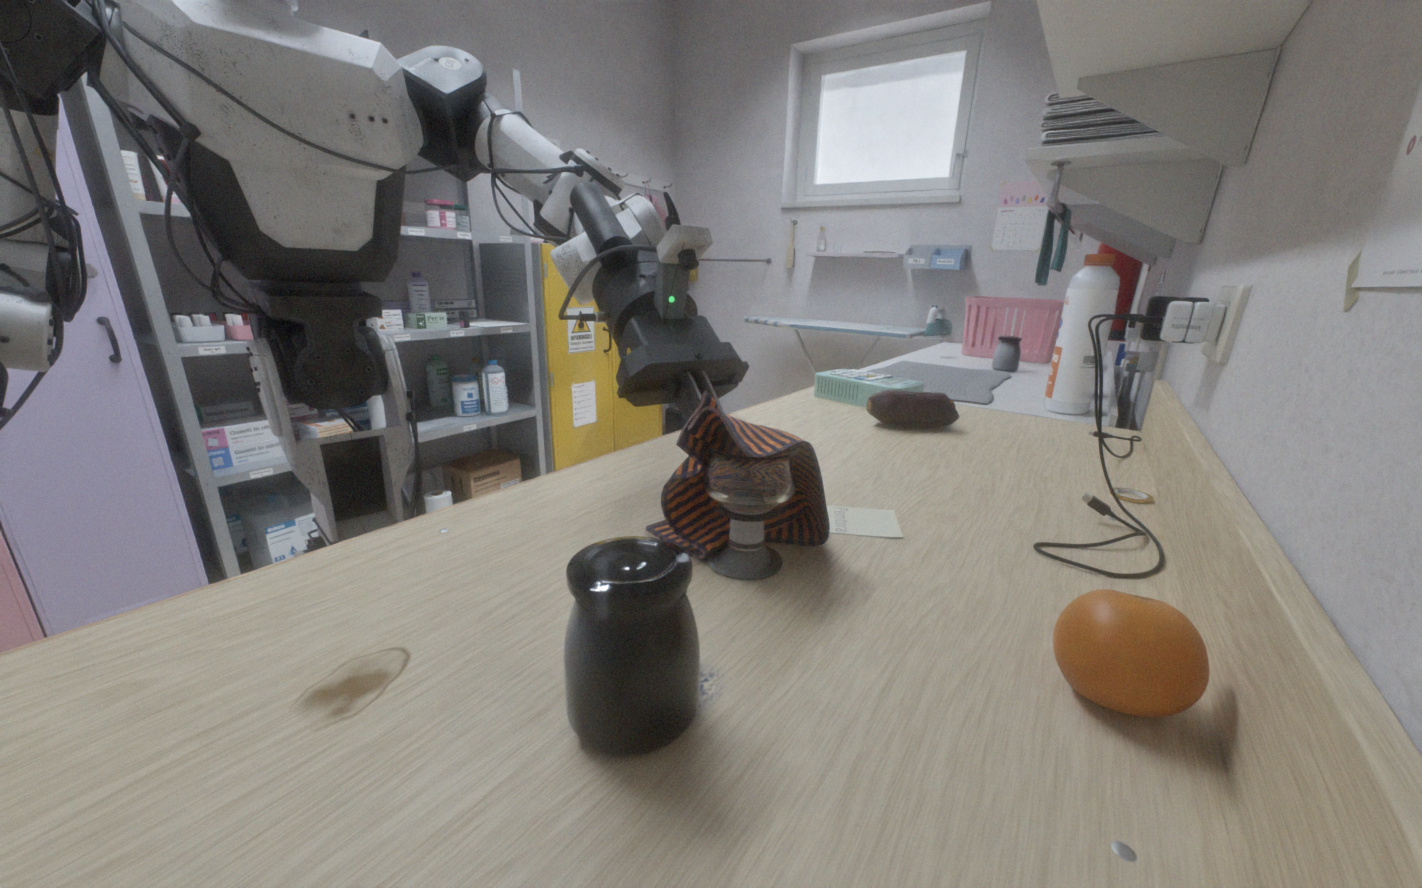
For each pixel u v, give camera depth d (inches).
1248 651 11.16
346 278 30.34
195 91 23.18
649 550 11.08
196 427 60.77
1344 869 6.81
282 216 26.53
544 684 12.54
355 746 10.73
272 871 8.52
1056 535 20.94
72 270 23.45
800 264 128.11
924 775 10.52
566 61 108.82
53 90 22.40
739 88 125.83
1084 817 9.79
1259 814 9.23
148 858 8.66
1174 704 11.04
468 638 13.99
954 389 48.46
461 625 14.49
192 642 13.50
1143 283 83.43
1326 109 17.49
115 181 52.67
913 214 112.06
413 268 92.82
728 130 129.81
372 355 32.15
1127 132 35.80
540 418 99.72
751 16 120.38
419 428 84.38
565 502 22.46
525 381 103.33
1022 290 104.66
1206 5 23.04
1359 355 11.38
